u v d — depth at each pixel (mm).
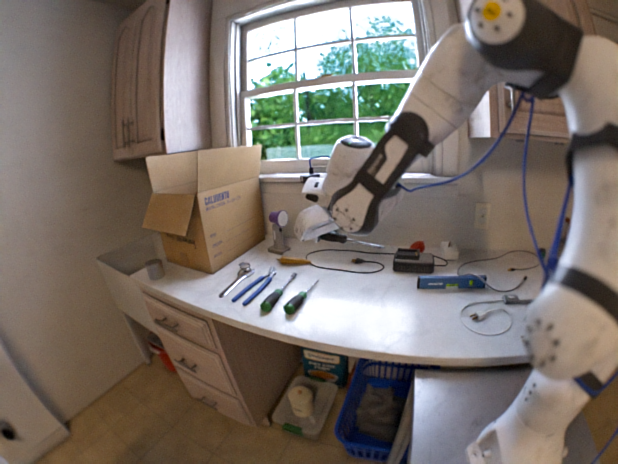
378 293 751
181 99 1059
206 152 821
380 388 1206
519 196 883
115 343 1092
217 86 1197
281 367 1135
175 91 1015
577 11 386
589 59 135
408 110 354
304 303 719
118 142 1124
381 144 381
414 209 1044
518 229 909
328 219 624
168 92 976
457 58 289
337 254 1051
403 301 697
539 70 179
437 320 592
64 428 420
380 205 438
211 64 1202
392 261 957
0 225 482
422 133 343
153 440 702
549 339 140
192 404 1029
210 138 1285
